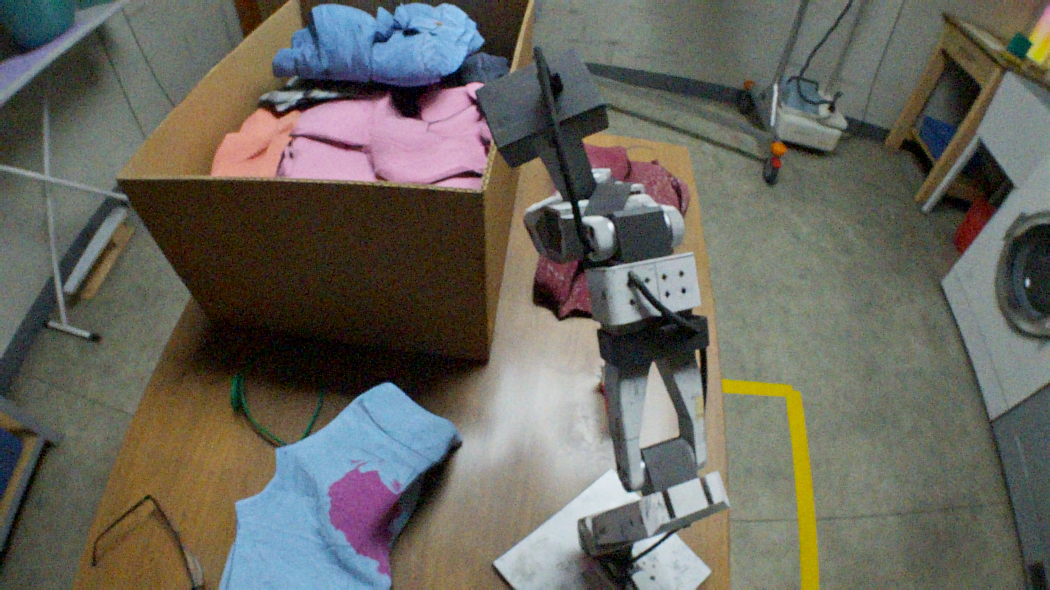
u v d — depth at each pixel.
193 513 0.456
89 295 1.501
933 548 1.076
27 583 0.867
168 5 1.797
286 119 0.588
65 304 1.483
